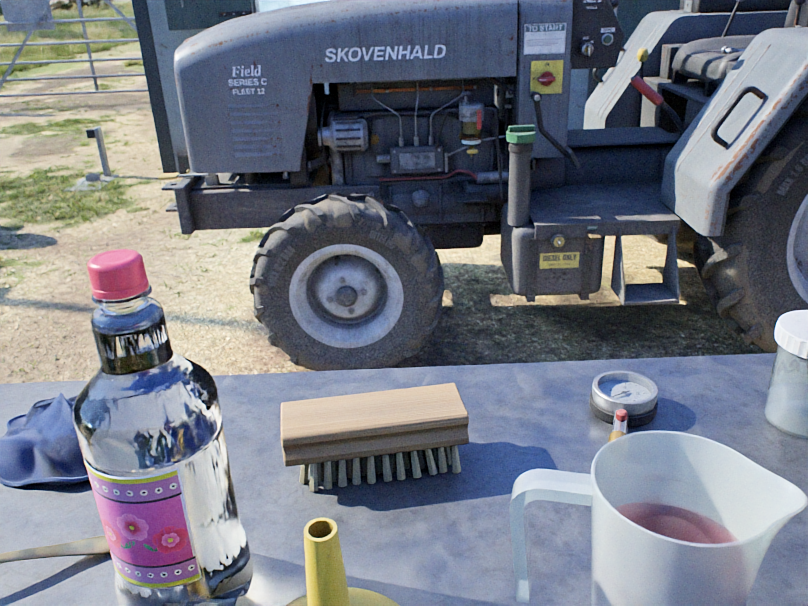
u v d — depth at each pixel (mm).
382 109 2355
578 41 2154
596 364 771
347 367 2277
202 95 2217
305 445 576
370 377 764
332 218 2063
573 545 531
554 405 702
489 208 2475
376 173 2413
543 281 2193
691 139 2116
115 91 7895
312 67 2168
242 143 2274
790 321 635
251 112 2230
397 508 575
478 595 492
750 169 1960
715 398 703
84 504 593
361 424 580
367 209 2087
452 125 2359
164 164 4846
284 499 590
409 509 573
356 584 505
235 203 2411
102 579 518
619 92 2822
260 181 2461
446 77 2183
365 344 2257
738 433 649
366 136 2275
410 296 2181
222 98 2214
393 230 2085
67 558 538
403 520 562
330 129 2272
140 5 4417
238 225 2444
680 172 2096
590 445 641
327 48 2145
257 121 2241
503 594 492
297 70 2173
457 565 518
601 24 2134
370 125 2344
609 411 666
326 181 2732
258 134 2259
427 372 769
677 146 2175
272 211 2425
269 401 728
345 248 2118
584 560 518
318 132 2285
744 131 1879
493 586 499
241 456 645
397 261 2130
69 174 4950
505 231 2313
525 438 654
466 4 2108
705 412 682
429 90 2329
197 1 4258
